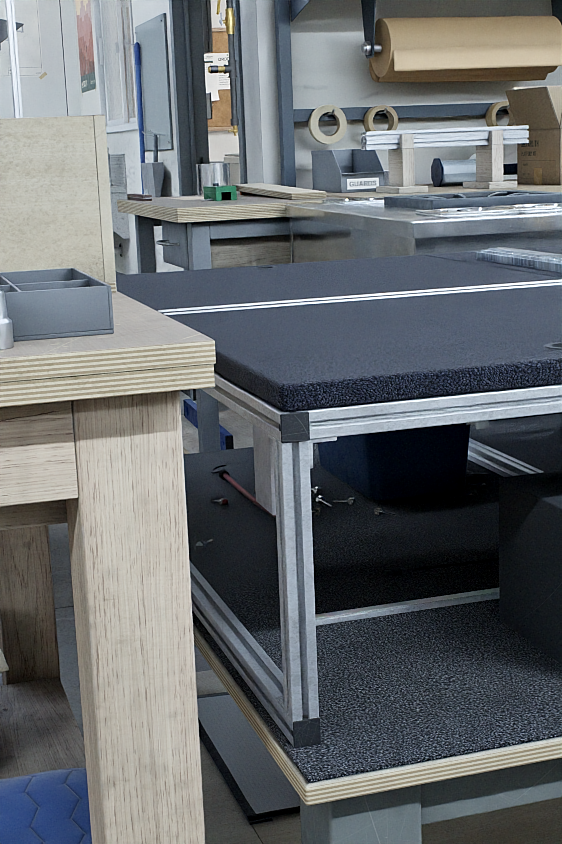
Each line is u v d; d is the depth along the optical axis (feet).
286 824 6.004
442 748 3.821
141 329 3.638
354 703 4.153
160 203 12.292
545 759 3.875
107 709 3.648
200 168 13.443
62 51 25.054
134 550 3.585
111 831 3.721
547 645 4.457
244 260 11.783
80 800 5.288
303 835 4.087
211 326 4.907
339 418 3.712
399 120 14.557
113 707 3.653
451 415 3.813
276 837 5.895
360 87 14.355
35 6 24.751
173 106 17.905
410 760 3.757
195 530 6.110
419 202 9.719
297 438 3.676
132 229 21.560
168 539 3.608
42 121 4.428
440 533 5.906
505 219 8.383
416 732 3.931
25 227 4.477
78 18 24.520
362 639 4.685
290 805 6.128
